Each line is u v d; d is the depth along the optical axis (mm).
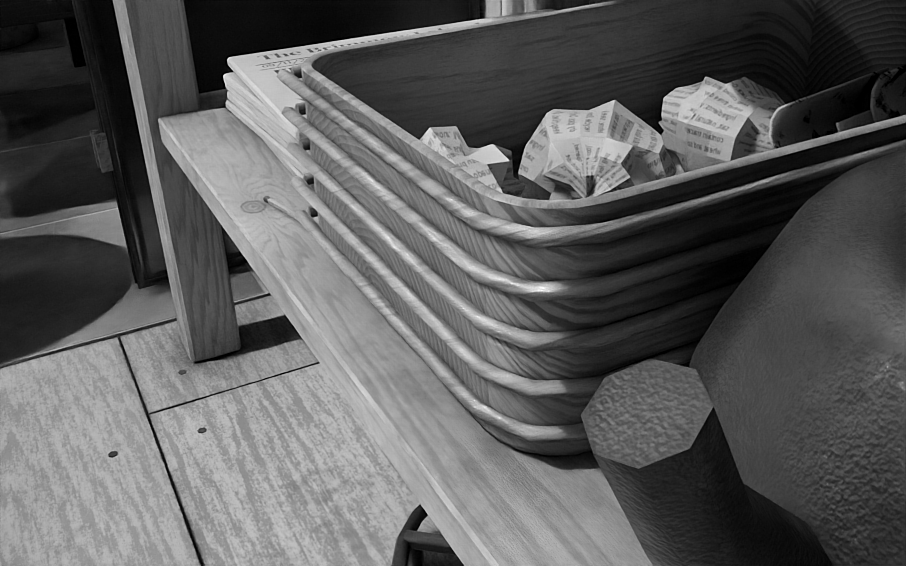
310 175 496
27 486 679
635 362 325
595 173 475
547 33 522
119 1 673
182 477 679
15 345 846
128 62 709
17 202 1147
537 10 850
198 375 796
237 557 606
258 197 564
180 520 639
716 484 164
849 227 225
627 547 297
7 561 613
